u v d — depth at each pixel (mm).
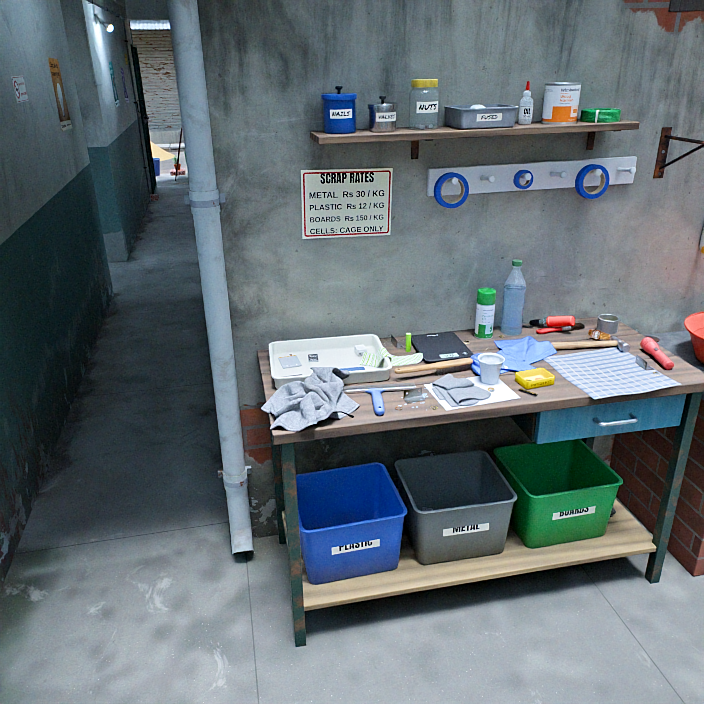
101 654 2111
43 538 2628
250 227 2099
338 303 2267
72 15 5373
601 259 2409
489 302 2259
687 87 2210
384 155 2093
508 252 2321
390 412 1856
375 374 2018
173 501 2827
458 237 2259
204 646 2130
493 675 2011
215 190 1957
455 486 2453
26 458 2794
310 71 1949
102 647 2136
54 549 2567
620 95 2174
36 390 3027
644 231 2399
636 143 2254
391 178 2123
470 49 2017
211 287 2059
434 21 1964
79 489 2921
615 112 2043
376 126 1934
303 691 1973
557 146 2200
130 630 2196
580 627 2172
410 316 2344
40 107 3646
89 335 4270
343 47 1941
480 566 2212
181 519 2716
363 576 2179
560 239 2342
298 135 2015
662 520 2236
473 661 2058
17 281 2917
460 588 2337
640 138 2249
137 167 7944
